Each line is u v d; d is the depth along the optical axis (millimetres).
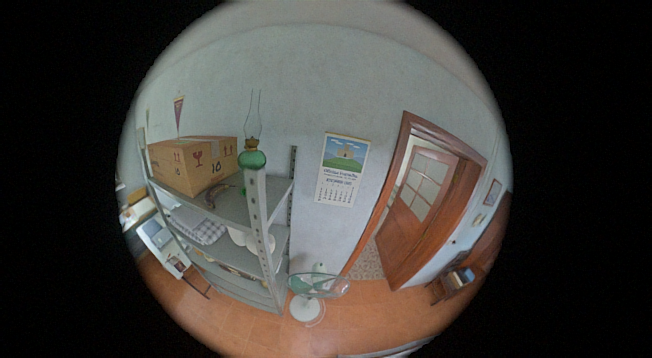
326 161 652
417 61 376
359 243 840
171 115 604
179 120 615
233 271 654
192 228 449
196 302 694
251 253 568
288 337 706
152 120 621
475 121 405
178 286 726
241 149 677
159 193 1037
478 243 778
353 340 688
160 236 685
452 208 802
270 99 560
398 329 703
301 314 979
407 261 1227
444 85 390
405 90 465
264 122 609
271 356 455
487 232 679
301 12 283
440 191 984
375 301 1162
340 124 582
